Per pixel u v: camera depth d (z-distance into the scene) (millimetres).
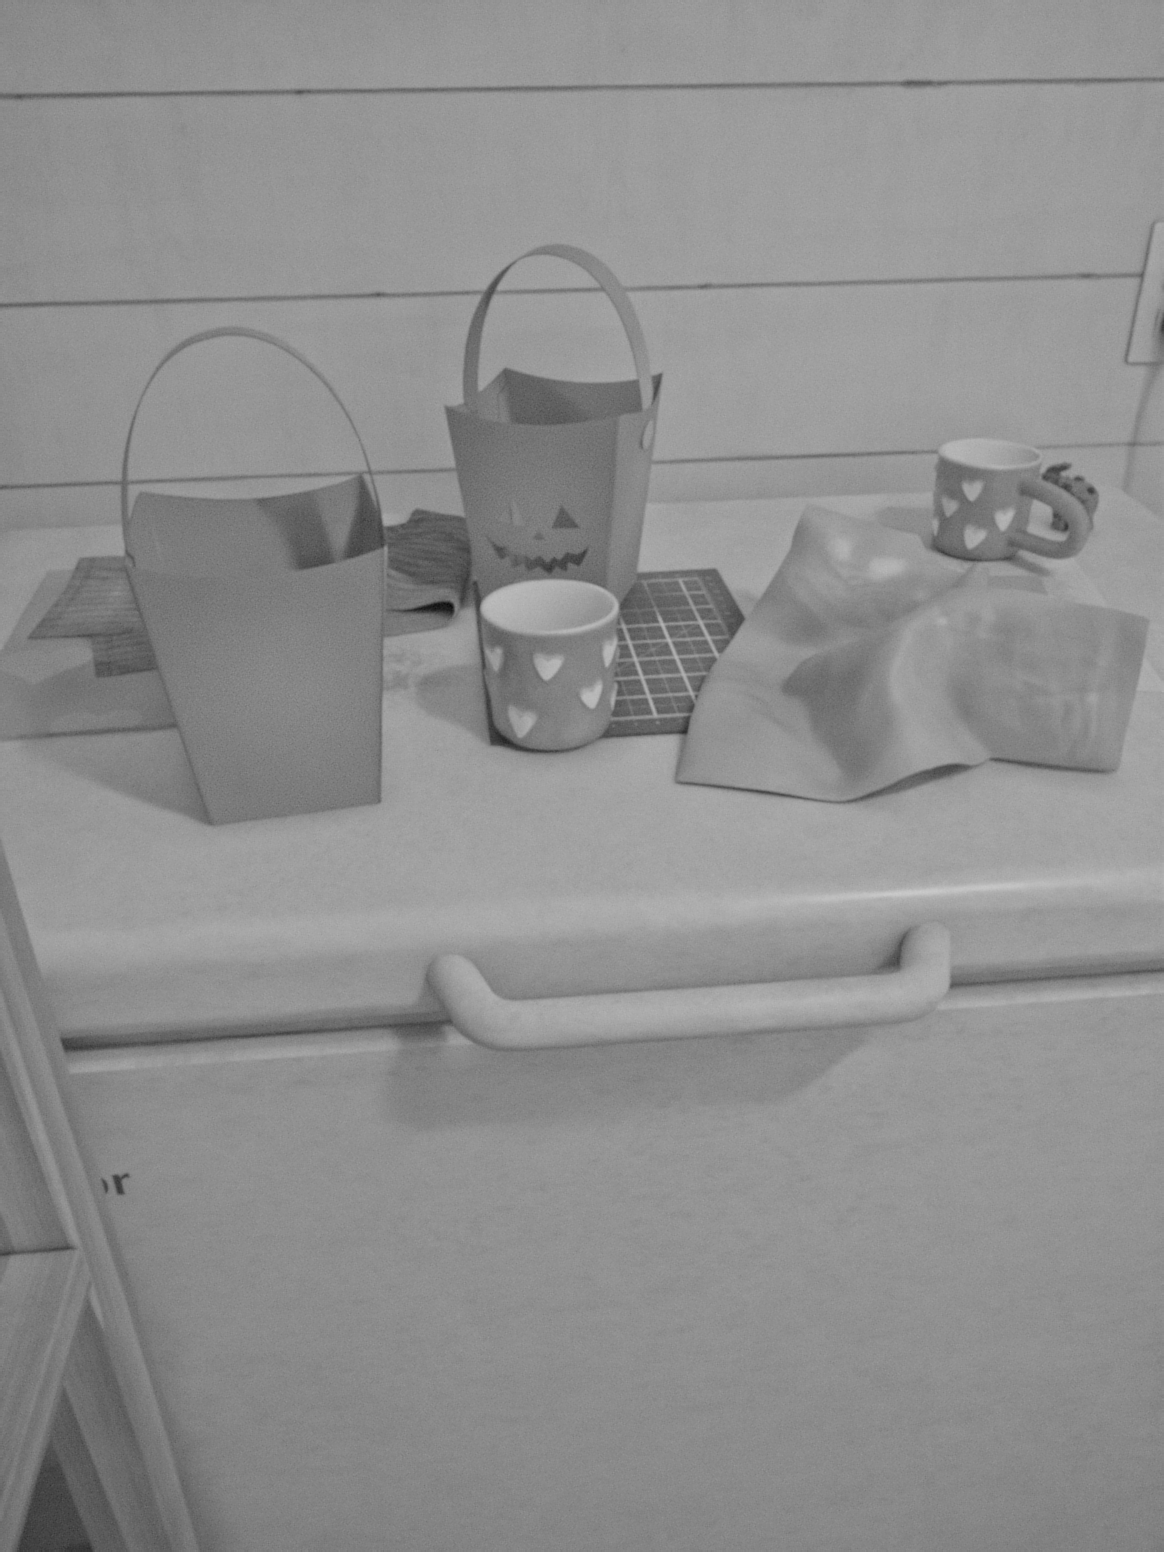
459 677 758
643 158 982
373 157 964
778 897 566
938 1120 645
